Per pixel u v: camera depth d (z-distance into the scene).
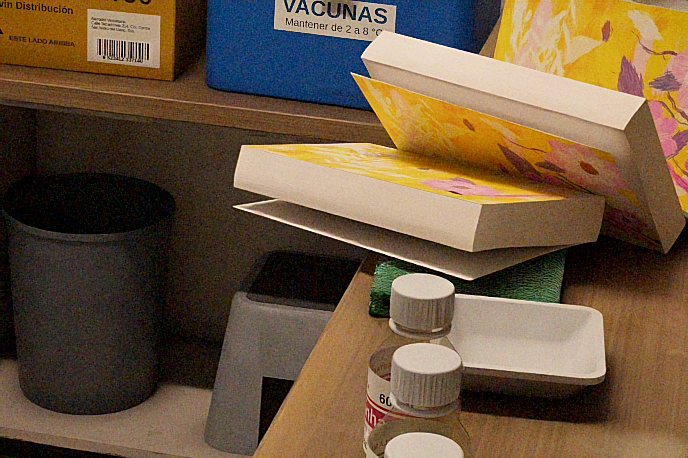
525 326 0.995
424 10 2.232
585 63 1.201
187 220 2.818
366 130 2.256
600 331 0.967
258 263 2.632
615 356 0.995
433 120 1.147
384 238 1.098
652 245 1.143
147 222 2.712
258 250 2.810
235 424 2.530
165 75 2.368
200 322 2.878
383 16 2.248
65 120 2.803
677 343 1.016
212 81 2.342
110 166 2.814
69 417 2.613
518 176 1.155
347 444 0.882
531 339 0.994
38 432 2.566
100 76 2.375
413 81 1.145
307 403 0.920
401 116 1.170
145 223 2.716
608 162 1.057
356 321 1.019
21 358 2.638
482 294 1.036
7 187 2.731
